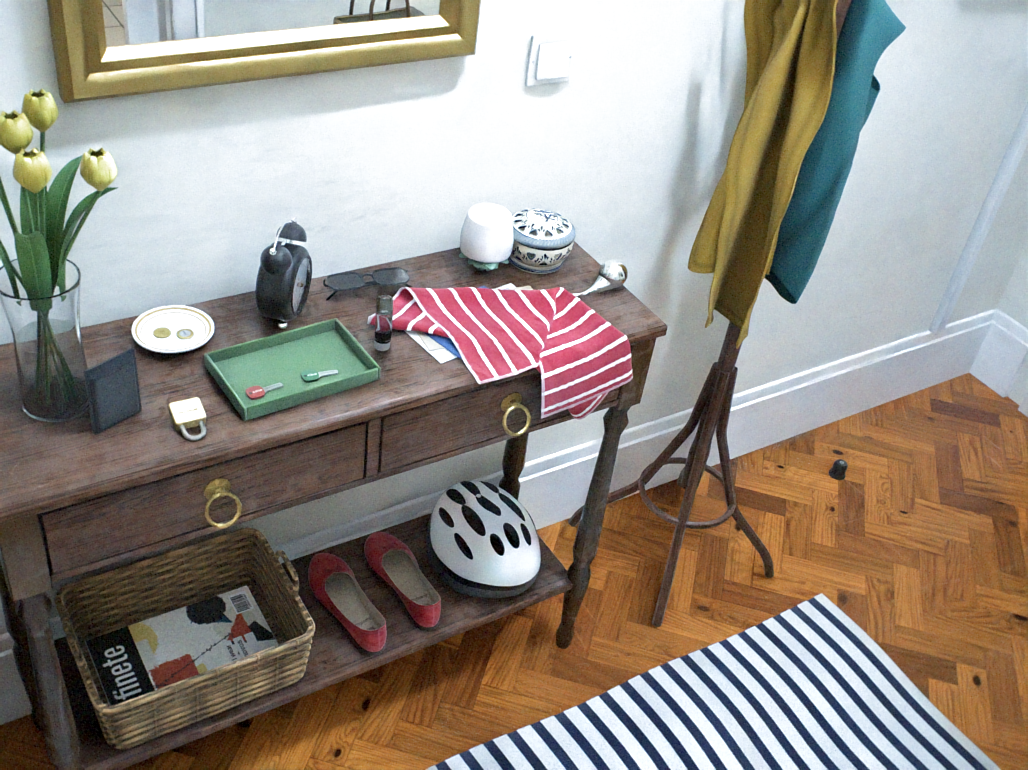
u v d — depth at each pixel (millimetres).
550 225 1781
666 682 2185
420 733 2041
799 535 2571
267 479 1494
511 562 1990
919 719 2191
